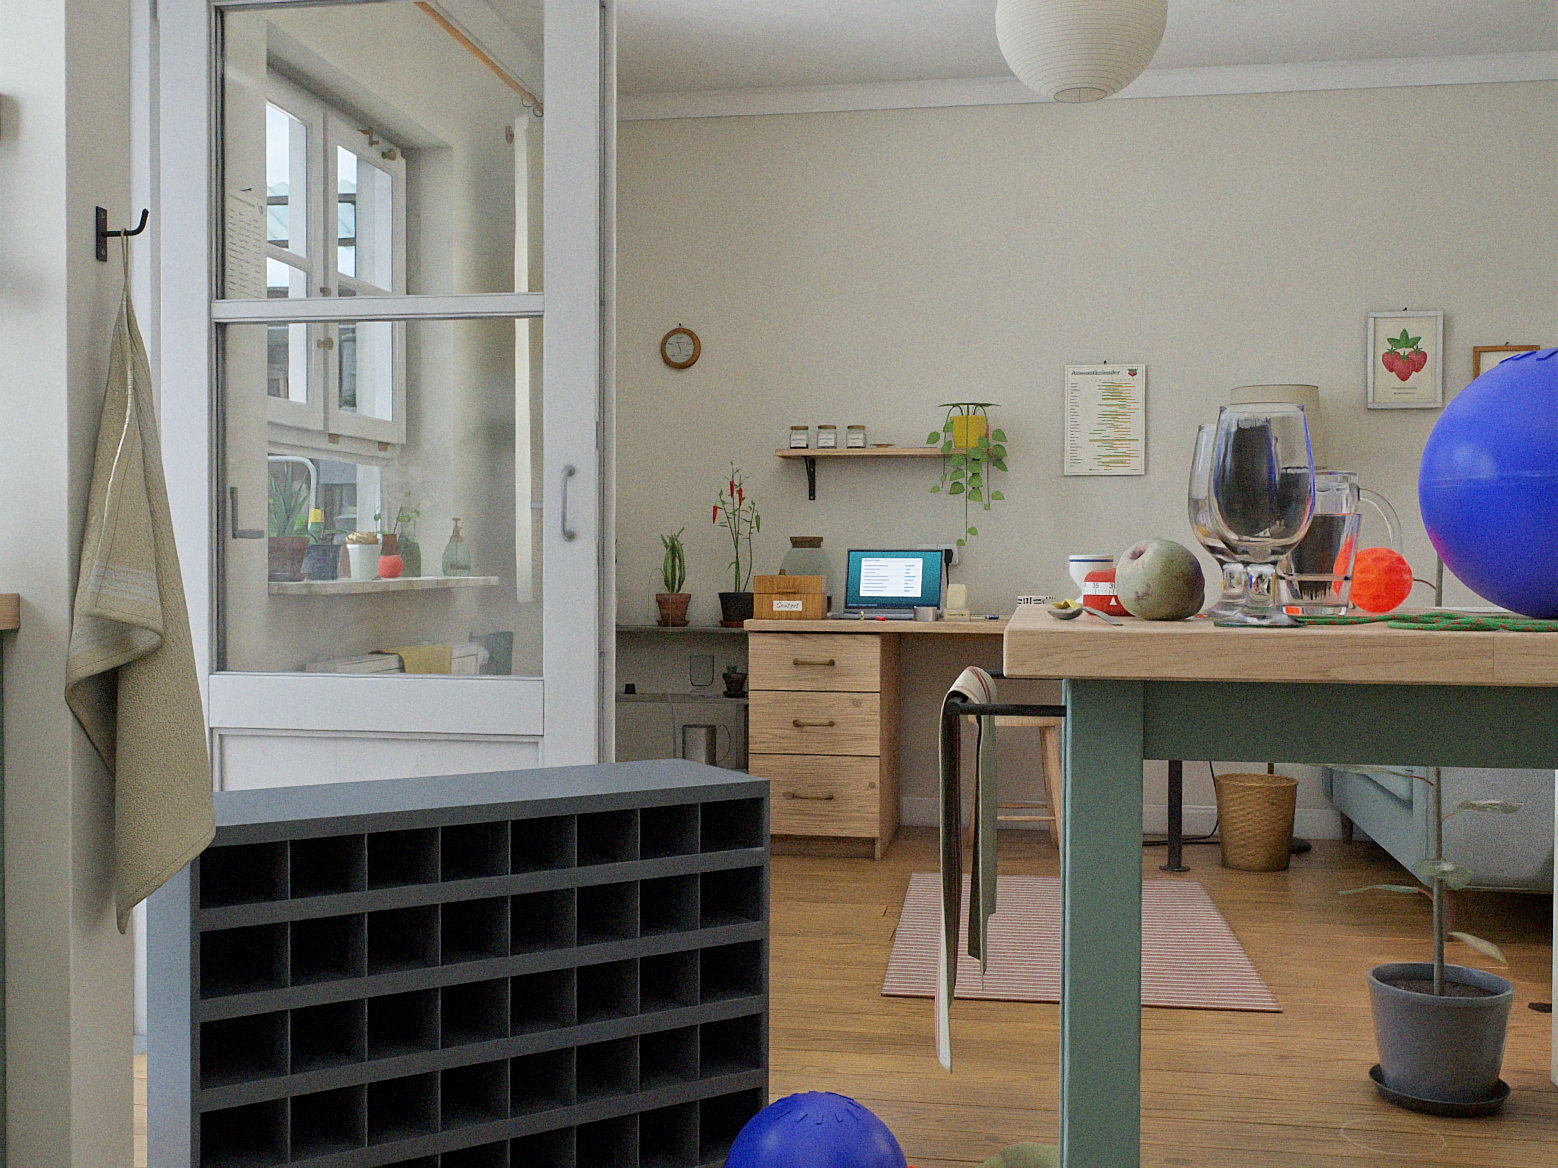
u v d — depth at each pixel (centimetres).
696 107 554.1
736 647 558.0
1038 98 535.5
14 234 172.7
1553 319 510.5
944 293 543.3
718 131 555.6
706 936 234.7
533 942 230.9
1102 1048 124.9
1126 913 124.4
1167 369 531.2
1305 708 123.8
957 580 544.4
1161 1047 301.5
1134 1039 124.5
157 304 304.8
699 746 506.0
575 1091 224.0
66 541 172.3
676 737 562.3
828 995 336.2
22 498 173.1
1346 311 521.2
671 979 241.9
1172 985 343.7
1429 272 516.6
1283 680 117.4
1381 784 422.2
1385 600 153.6
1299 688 123.8
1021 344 539.2
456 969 213.7
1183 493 531.1
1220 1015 322.7
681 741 562.0
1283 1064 291.7
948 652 545.4
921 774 547.8
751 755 489.5
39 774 173.4
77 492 173.7
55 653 172.8
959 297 542.5
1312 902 428.6
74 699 172.6
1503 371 138.8
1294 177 523.1
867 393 548.5
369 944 229.3
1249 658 117.7
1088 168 534.4
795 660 485.2
